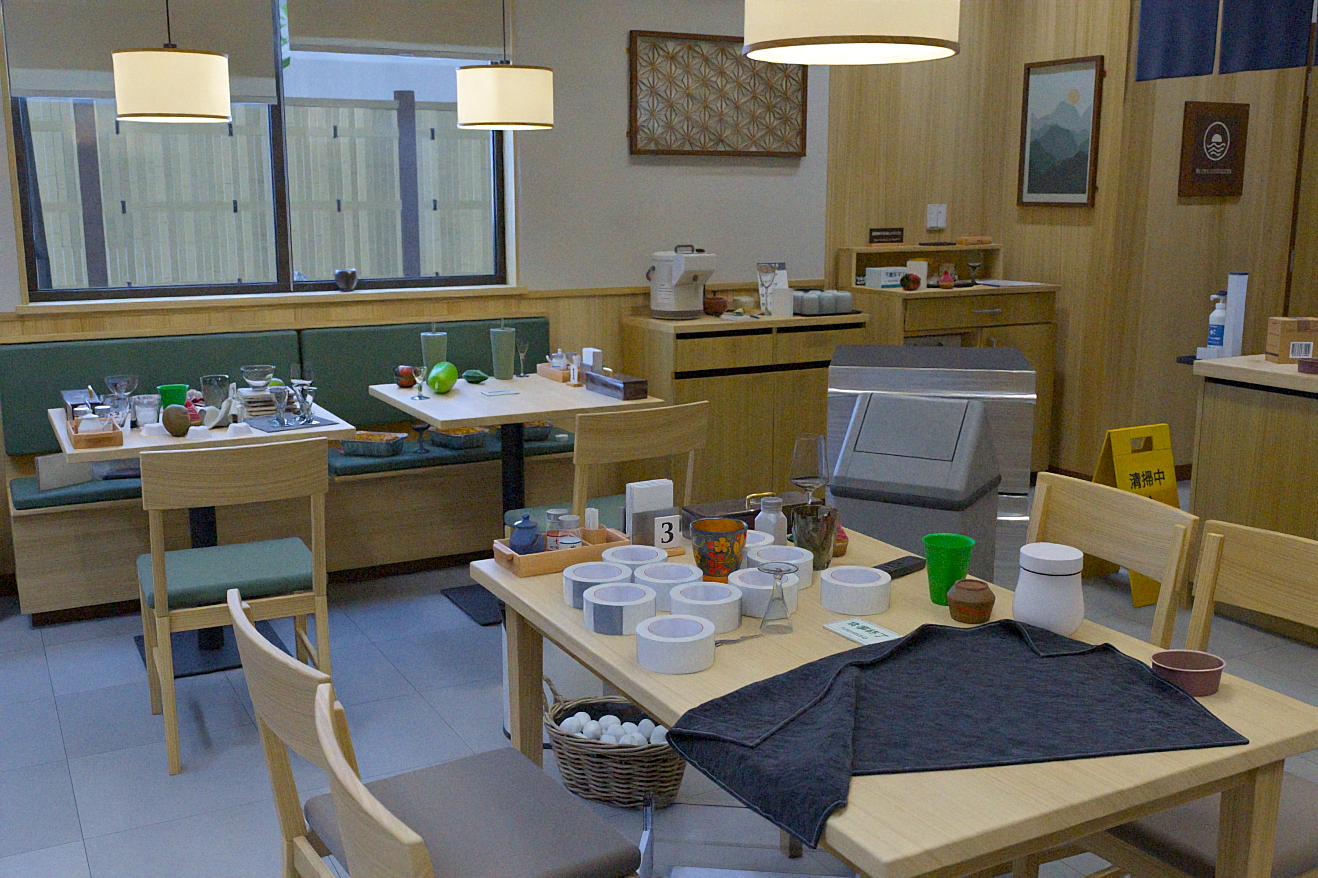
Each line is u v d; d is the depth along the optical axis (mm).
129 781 3046
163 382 4466
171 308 4510
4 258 4244
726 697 1668
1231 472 4082
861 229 5879
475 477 4702
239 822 2850
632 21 5167
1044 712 1653
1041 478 2692
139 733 3314
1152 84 5631
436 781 2083
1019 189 6113
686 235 5451
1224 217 5999
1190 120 5758
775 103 5524
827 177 5742
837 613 2049
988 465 3362
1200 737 1578
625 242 5320
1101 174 5707
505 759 2163
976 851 1358
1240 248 6089
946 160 6045
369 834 1252
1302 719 1642
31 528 4016
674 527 2373
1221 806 1709
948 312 5565
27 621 4166
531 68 3926
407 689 3604
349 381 4778
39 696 3554
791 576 2078
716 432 5154
